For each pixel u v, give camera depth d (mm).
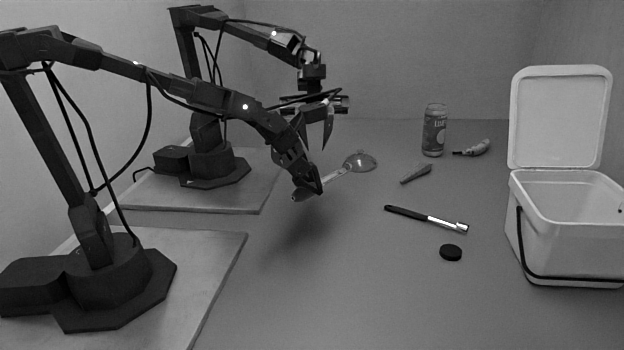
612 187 696
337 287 697
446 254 746
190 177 1078
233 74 1954
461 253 746
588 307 627
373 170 1112
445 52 1983
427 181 1037
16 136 826
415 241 806
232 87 1949
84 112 1008
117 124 1133
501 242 788
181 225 905
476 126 1387
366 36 2018
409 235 826
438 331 600
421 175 1070
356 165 1148
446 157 1166
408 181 1037
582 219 777
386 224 867
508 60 1945
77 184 604
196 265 749
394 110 2177
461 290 675
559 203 780
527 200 661
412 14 1928
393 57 2042
